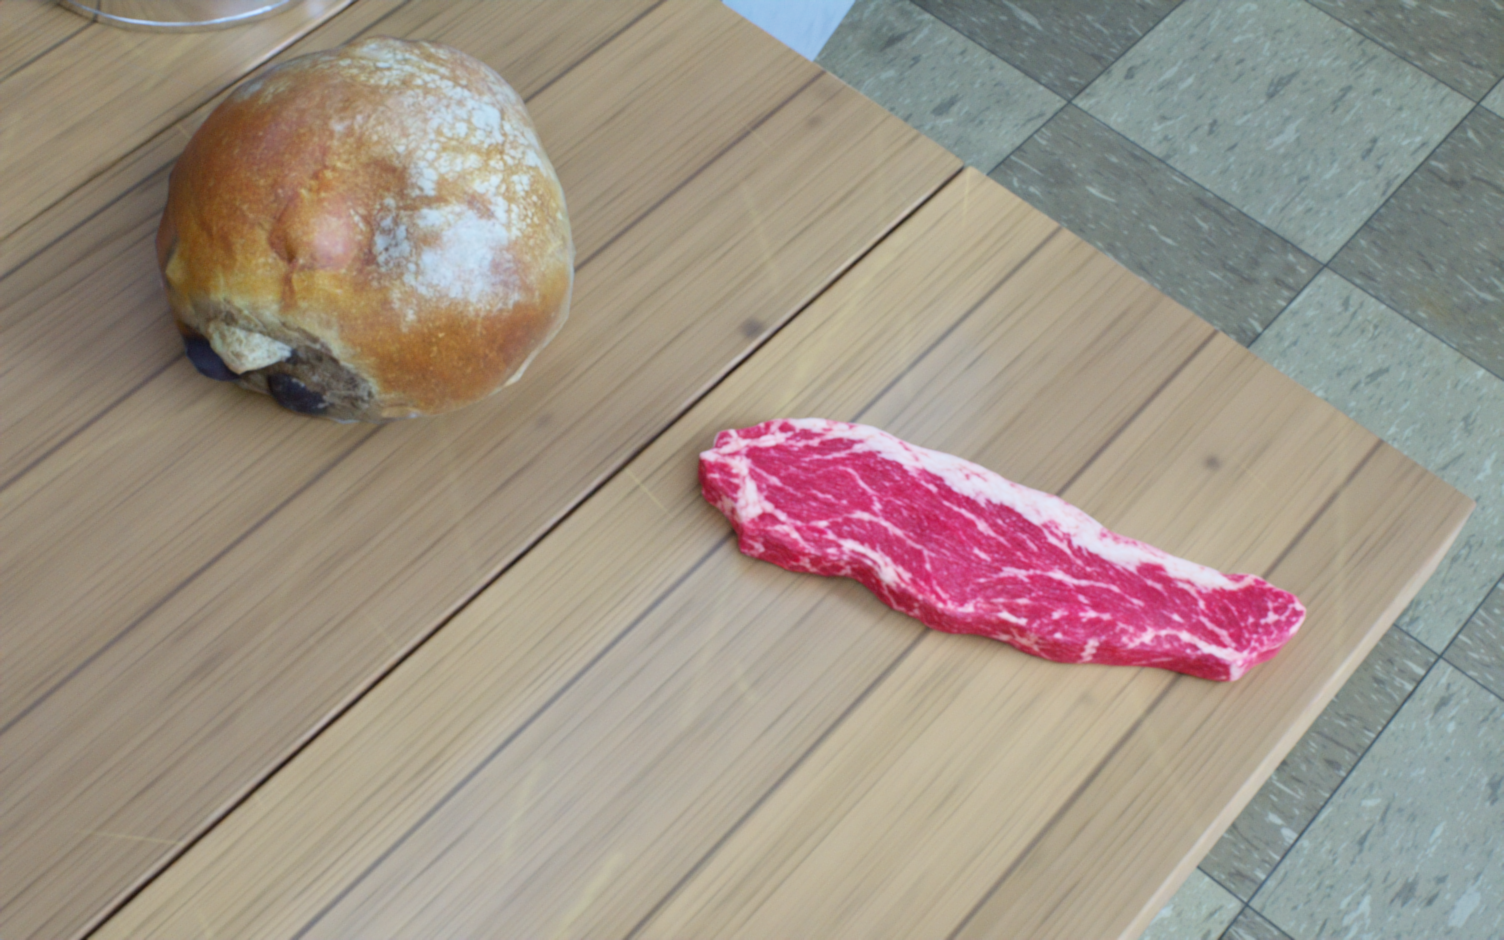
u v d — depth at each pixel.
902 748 0.484
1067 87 1.651
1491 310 1.555
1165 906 1.270
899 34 1.670
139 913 0.448
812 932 0.457
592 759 0.476
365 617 0.492
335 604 0.494
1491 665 1.382
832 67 1.644
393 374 0.499
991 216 0.577
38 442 0.513
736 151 0.583
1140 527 0.523
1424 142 1.647
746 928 0.456
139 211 0.555
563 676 0.488
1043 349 0.552
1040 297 0.562
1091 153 1.613
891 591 0.498
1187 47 1.687
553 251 0.512
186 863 0.455
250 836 0.460
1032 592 0.497
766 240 0.566
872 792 0.477
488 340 0.503
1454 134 1.655
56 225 0.551
